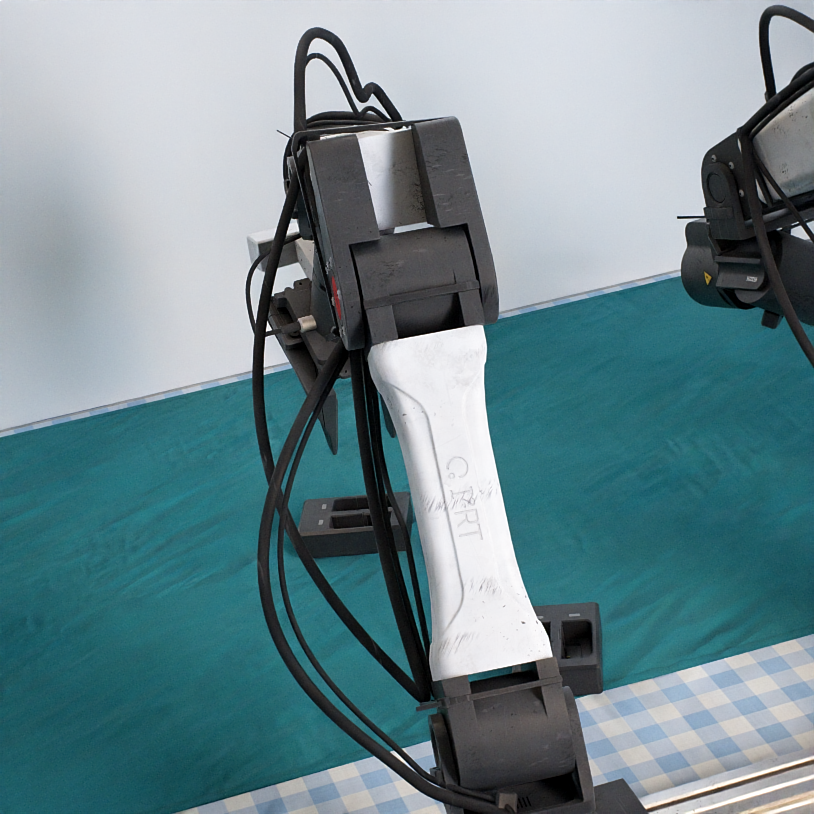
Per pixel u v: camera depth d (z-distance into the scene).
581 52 2.047
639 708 1.455
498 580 1.171
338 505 1.745
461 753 1.152
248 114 1.971
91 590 1.704
